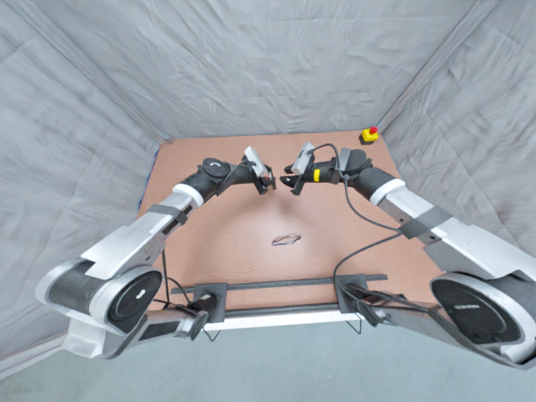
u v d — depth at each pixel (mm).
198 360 1061
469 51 419
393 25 414
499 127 376
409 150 623
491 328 123
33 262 340
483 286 126
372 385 1009
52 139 379
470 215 440
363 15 394
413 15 397
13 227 317
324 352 1077
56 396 991
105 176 496
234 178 327
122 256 150
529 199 337
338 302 458
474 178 425
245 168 357
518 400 980
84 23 377
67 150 405
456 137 461
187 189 230
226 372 1036
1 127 308
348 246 547
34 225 345
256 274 510
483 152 405
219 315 443
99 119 485
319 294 487
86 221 438
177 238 559
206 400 982
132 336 177
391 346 1090
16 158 326
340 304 454
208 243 552
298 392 996
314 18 394
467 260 137
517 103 346
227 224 581
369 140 708
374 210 603
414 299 481
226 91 559
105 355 153
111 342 154
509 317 111
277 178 665
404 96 589
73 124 422
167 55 446
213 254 537
